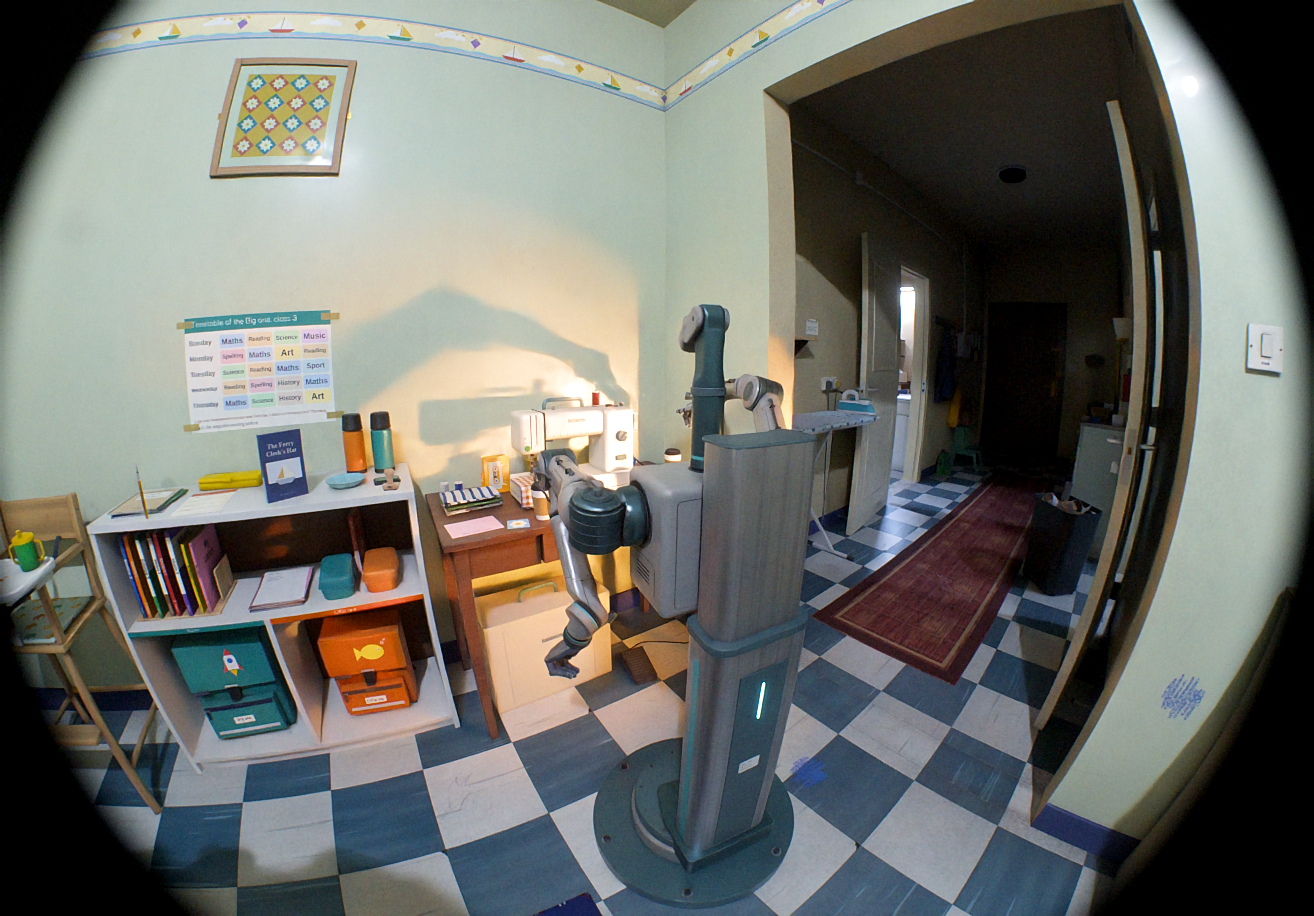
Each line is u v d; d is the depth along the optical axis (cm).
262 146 90.6
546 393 161.2
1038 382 441.6
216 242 89.3
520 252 147.7
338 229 111.6
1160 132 65.3
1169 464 83.8
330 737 94.3
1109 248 334.0
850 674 142.2
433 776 95.5
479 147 132.4
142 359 79.6
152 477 84.4
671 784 87.4
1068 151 193.5
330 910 45.7
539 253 151.8
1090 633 100.3
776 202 135.5
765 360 142.3
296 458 92.5
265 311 102.5
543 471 93.3
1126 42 66.9
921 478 393.4
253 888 41.5
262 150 91.0
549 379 161.2
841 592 203.2
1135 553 110.0
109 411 73.5
